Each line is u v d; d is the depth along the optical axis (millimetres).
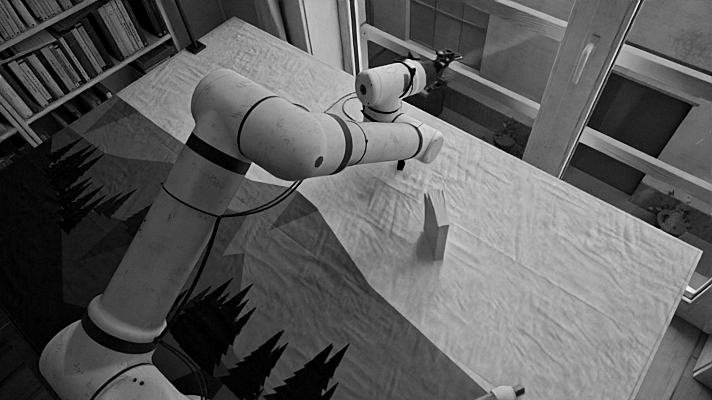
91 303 943
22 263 1385
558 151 1855
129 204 1489
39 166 1606
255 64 1855
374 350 1178
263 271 1324
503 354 1154
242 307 1265
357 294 1267
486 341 1175
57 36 1822
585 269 1271
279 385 1142
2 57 1724
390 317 1225
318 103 1706
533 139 1932
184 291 1302
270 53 1890
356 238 1369
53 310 1292
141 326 933
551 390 1100
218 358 1189
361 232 1379
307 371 1157
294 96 1735
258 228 1408
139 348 935
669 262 1269
